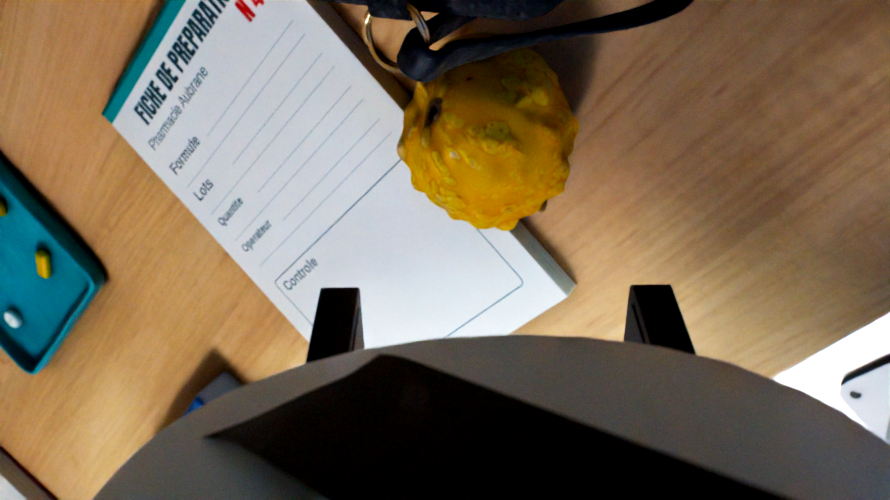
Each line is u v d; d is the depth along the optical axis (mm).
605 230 365
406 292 421
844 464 59
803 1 288
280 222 440
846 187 309
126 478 66
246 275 491
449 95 294
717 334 363
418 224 397
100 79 471
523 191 307
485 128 288
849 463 60
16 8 476
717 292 354
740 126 317
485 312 403
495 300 397
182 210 490
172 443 66
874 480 59
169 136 450
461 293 405
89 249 552
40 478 751
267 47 391
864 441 64
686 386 62
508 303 394
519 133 292
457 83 293
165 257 518
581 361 63
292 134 408
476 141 289
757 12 296
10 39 491
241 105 415
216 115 426
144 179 493
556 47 337
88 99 484
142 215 510
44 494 754
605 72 332
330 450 54
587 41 330
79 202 534
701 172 333
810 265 329
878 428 459
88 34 459
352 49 371
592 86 337
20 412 709
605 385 61
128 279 547
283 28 381
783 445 59
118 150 492
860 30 284
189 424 67
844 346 452
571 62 337
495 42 229
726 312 356
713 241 344
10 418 723
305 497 54
